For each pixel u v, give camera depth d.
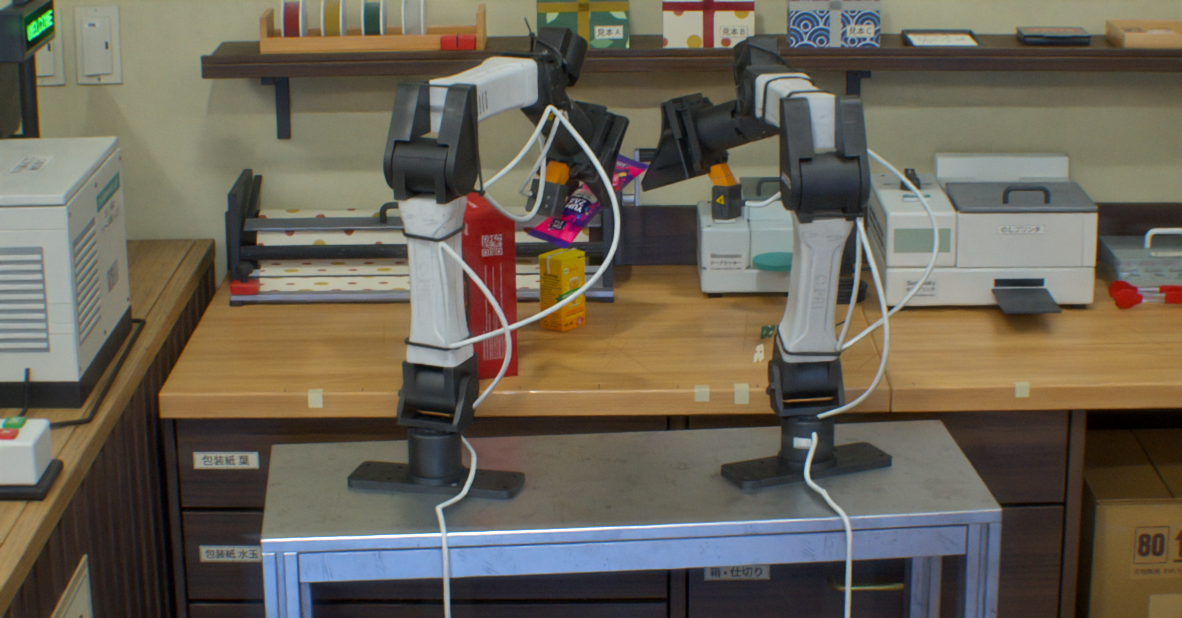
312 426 3.157
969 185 3.536
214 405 3.130
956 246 3.427
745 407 3.125
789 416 2.884
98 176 3.023
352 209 3.597
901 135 3.680
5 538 2.487
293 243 3.561
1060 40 3.533
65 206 2.844
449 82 2.796
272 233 3.564
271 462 2.955
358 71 3.457
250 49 3.569
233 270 3.537
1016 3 3.624
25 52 3.153
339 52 3.454
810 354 2.844
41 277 2.860
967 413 3.147
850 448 2.949
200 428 3.159
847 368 3.197
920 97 3.664
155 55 3.654
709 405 3.125
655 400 3.124
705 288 3.524
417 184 2.767
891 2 3.626
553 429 3.156
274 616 2.727
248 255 3.539
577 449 2.991
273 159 3.697
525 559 2.735
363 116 3.678
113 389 2.977
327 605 3.224
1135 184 3.697
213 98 3.672
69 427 2.834
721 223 3.528
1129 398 3.119
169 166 3.700
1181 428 3.569
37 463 2.597
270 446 3.165
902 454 2.955
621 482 2.874
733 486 2.855
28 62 3.237
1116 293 3.447
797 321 2.824
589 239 3.708
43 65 3.647
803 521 2.748
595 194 3.125
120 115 3.679
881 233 3.479
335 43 3.489
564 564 2.740
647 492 2.840
